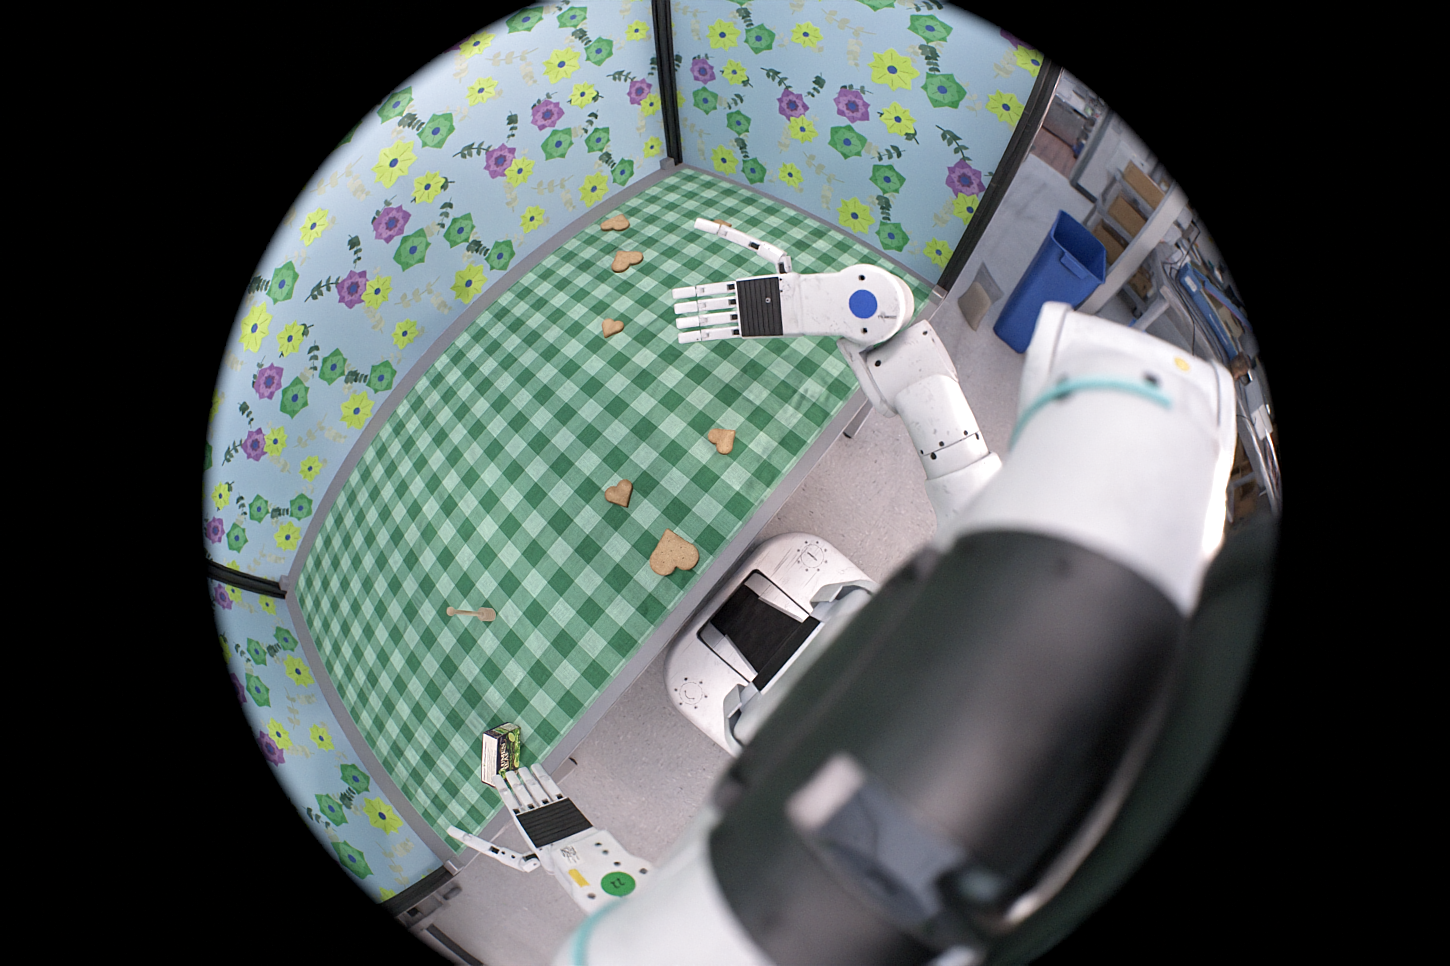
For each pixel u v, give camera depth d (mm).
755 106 568
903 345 381
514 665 518
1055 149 2676
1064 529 77
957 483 373
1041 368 165
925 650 82
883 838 163
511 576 553
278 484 432
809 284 377
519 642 528
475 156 435
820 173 654
